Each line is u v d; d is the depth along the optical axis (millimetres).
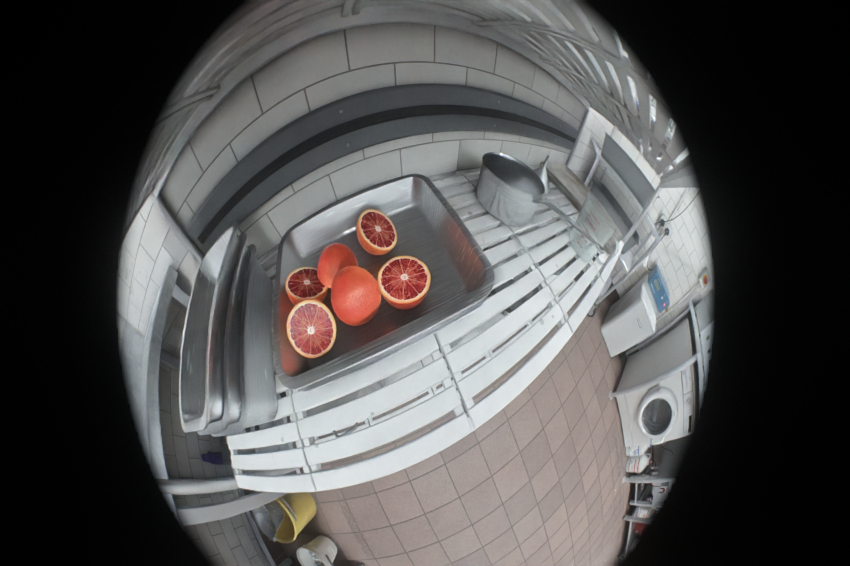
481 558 389
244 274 216
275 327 190
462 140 414
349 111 242
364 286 208
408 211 354
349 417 229
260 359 215
